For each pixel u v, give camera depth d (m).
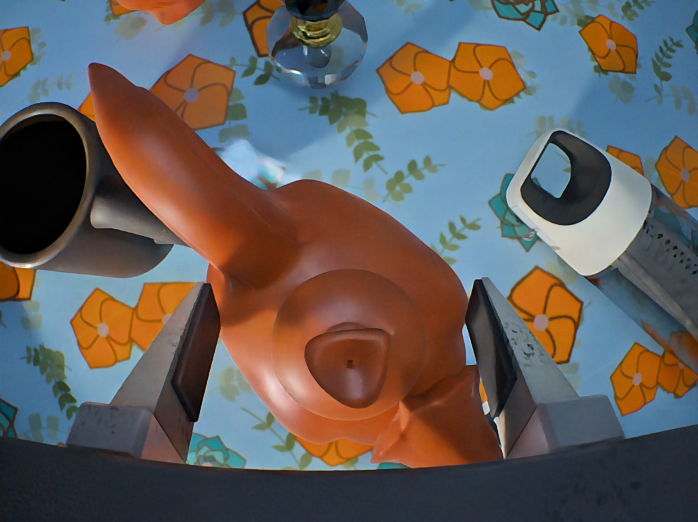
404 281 0.104
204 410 0.268
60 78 0.274
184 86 0.276
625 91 0.284
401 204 0.276
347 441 0.270
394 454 0.107
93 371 0.267
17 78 0.273
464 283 0.275
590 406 0.067
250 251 0.089
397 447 0.104
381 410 0.099
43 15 0.275
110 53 0.275
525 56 0.283
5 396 0.264
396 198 0.276
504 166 0.279
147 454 0.065
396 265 0.105
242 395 0.269
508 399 0.086
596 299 0.277
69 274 0.269
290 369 0.096
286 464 0.268
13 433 0.263
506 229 0.277
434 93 0.280
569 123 0.282
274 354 0.098
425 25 0.281
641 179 0.212
